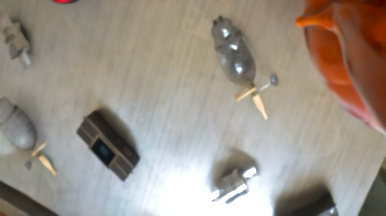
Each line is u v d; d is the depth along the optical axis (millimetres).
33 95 471
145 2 425
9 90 475
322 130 430
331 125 427
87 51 448
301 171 445
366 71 68
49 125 477
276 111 433
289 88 425
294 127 434
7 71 469
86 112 466
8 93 476
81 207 498
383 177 919
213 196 449
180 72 438
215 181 462
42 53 456
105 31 439
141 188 478
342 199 446
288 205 457
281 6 406
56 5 440
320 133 431
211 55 429
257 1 408
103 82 454
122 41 439
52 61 457
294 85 423
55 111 471
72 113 469
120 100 456
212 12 418
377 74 63
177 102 446
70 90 462
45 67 460
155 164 468
